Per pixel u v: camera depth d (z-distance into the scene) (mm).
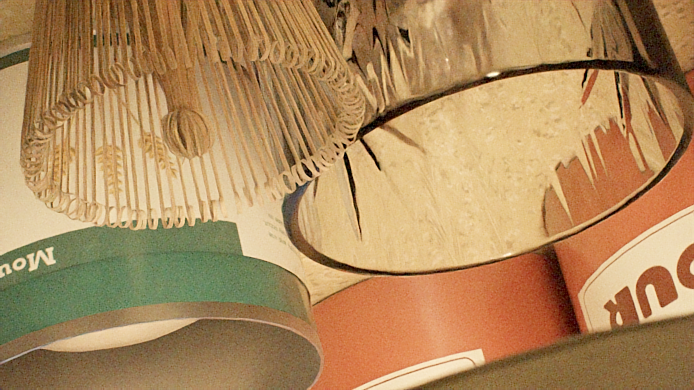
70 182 378
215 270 377
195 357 461
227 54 220
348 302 584
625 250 497
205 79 270
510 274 585
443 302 574
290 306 391
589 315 518
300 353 432
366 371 572
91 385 459
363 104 244
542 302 586
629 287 495
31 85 234
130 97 391
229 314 372
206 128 242
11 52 395
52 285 367
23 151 231
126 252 370
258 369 448
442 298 574
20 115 387
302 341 431
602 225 508
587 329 524
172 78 244
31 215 375
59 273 368
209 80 407
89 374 460
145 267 370
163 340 466
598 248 510
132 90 392
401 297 576
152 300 366
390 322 574
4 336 367
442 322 570
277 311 385
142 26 247
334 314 586
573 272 529
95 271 368
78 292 366
